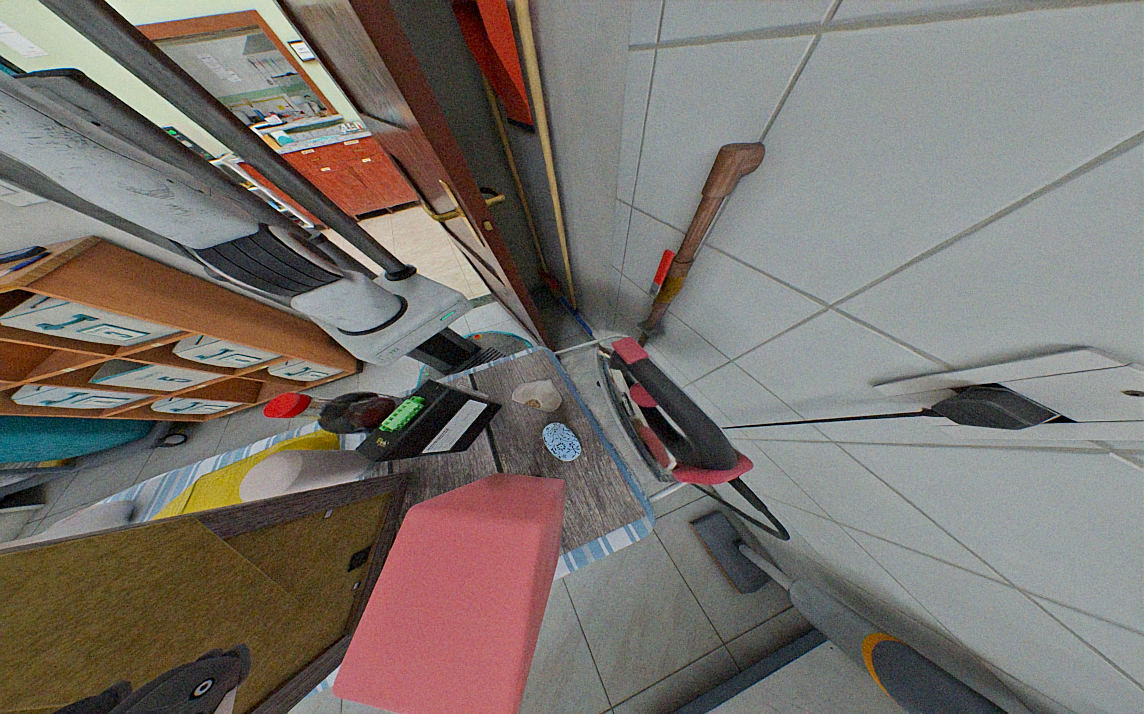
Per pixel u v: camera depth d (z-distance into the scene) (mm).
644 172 357
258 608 148
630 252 512
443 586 100
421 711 81
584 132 440
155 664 114
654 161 331
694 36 218
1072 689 237
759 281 292
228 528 144
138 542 114
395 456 191
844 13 148
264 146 344
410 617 95
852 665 554
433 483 279
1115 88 103
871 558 380
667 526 847
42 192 291
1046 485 180
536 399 285
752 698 566
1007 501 204
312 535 186
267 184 2372
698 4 204
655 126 301
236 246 311
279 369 1189
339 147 2324
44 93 258
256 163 349
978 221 146
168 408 1142
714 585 746
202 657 71
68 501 1148
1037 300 144
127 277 754
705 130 253
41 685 91
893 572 356
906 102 146
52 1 218
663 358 659
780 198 228
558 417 311
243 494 197
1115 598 180
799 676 572
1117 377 132
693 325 457
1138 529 156
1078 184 118
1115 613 184
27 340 687
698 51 222
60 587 97
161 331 814
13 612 89
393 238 2569
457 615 95
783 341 307
